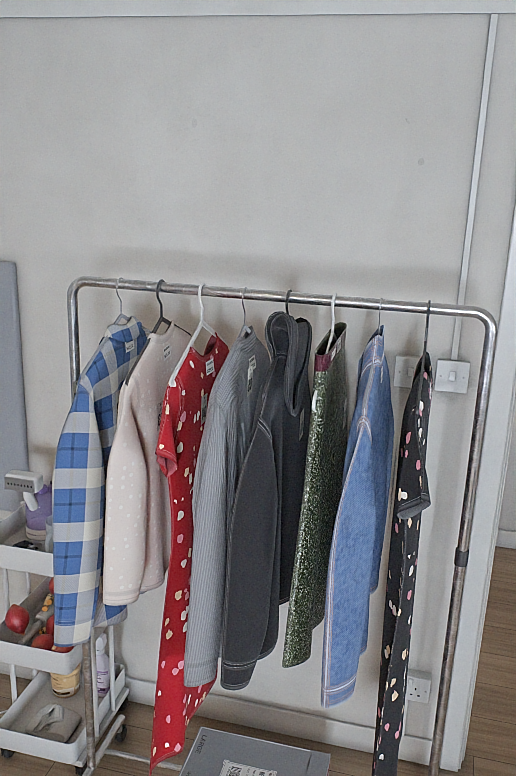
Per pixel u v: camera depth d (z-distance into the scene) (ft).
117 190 6.800
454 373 6.412
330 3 5.885
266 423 4.866
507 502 12.028
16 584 8.422
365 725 7.789
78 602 5.446
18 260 7.254
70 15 6.429
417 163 6.096
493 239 6.117
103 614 5.940
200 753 7.011
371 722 7.760
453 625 5.727
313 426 4.848
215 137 6.443
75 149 6.789
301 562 4.947
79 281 5.687
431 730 7.606
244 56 6.194
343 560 4.673
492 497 6.689
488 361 5.092
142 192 6.747
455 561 5.583
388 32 5.874
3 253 7.273
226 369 5.099
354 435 4.852
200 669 5.150
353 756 7.772
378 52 5.933
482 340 6.370
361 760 7.724
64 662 6.808
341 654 4.866
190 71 6.338
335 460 5.627
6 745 7.293
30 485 6.745
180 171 6.605
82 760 7.219
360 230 6.362
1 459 7.860
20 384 7.562
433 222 6.196
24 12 6.517
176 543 5.410
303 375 5.589
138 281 5.585
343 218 6.369
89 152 6.764
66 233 7.047
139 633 8.185
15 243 7.210
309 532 4.947
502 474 6.657
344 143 6.193
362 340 6.630
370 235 6.353
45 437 7.761
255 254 6.650
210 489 4.907
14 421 7.682
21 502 7.416
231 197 6.557
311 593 5.099
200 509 4.902
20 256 7.236
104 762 7.576
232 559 4.916
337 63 6.031
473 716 8.406
